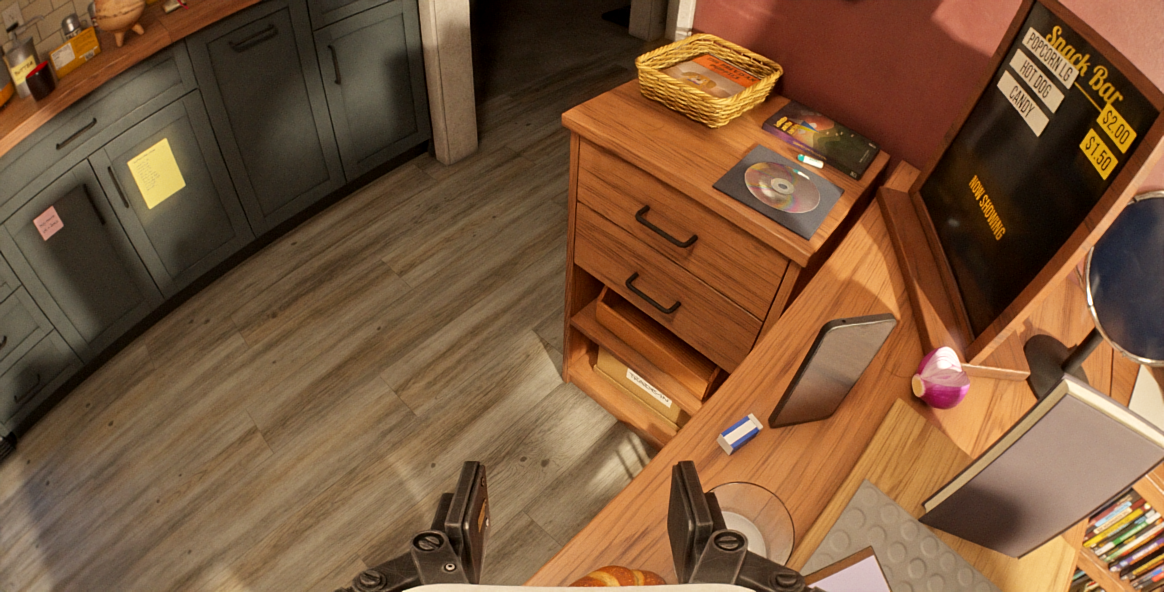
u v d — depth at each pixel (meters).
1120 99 0.349
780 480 0.518
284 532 1.202
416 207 1.962
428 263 1.790
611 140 0.871
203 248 1.549
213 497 1.234
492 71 2.635
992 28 0.633
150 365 1.478
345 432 1.397
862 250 0.733
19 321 1.064
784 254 0.752
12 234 0.946
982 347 0.559
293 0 1.312
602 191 0.983
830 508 0.481
